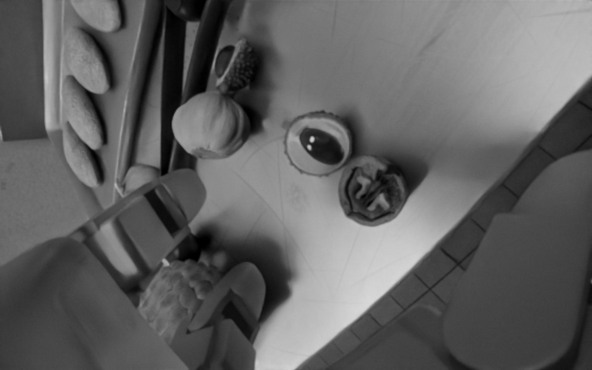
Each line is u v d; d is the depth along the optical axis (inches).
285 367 10.32
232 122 7.51
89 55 13.28
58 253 2.03
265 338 10.61
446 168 5.77
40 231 28.82
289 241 8.79
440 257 41.58
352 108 6.74
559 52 4.21
